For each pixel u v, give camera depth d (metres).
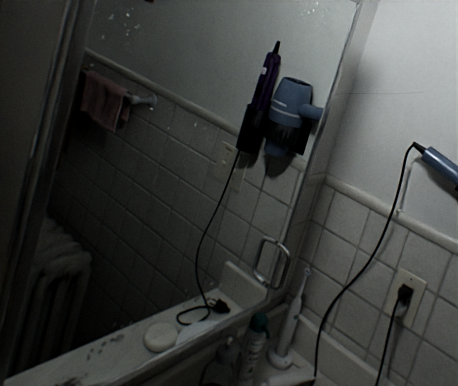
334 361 1.087
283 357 1.094
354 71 1.115
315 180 1.112
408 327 1.014
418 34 1.049
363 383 1.045
